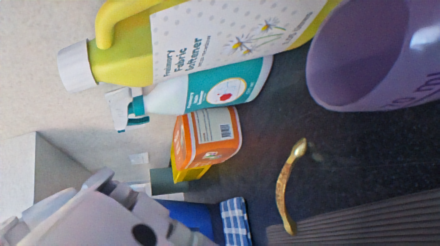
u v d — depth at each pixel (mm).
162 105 298
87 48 213
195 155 354
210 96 267
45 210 80
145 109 319
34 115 523
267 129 243
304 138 179
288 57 187
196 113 348
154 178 891
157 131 612
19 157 624
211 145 335
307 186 182
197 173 550
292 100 191
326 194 159
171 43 164
